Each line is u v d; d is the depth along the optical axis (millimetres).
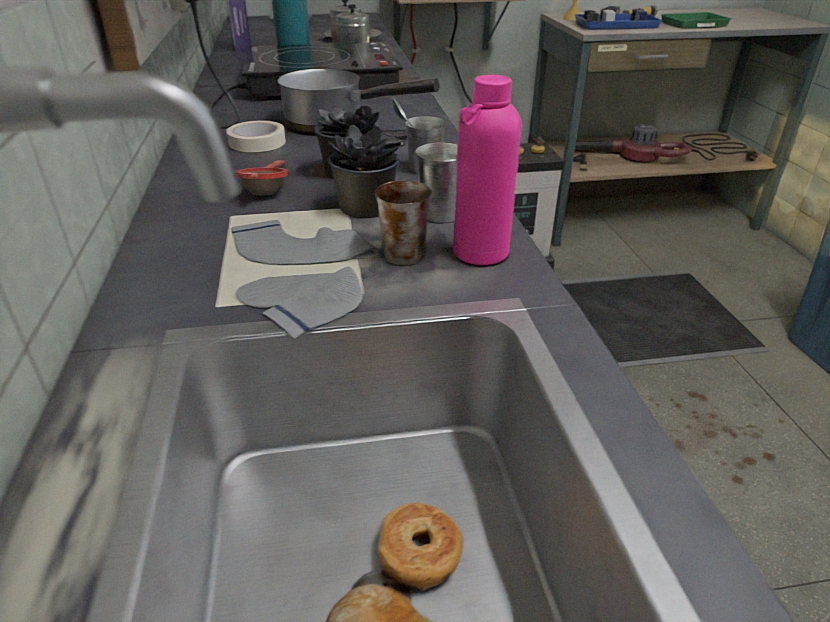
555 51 2373
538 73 2561
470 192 728
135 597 419
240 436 719
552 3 2451
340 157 907
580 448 524
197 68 1534
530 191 2216
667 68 2226
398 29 2405
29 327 553
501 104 680
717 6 2565
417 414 750
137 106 300
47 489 491
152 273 765
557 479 562
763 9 2549
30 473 504
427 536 642
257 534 644
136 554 440
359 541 637
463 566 614
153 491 486
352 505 674
